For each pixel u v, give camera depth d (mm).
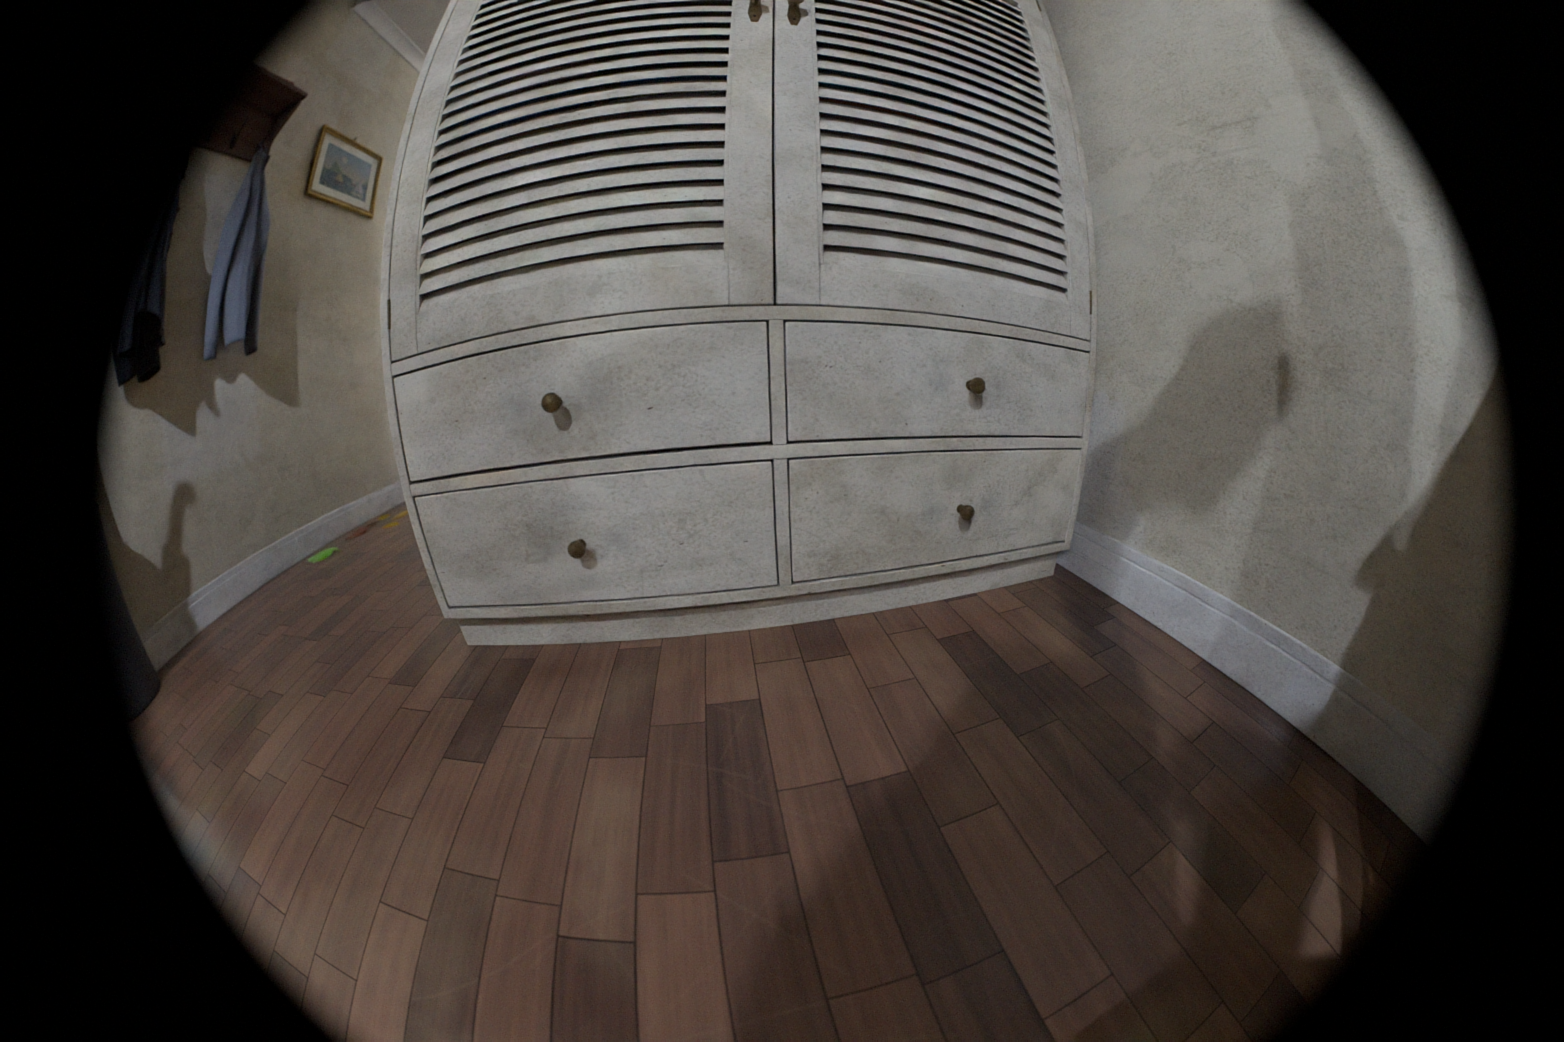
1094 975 112
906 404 525
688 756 377
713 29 289
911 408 528
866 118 380
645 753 375
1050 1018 92
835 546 570
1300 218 158
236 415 389
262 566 518
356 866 122
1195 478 451
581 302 395
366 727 291
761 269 430
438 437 394
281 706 230
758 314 447
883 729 415
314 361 748
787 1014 132
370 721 303
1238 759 239
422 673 424
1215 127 207
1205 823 193
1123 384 573
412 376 357
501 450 424
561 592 502
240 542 427
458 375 379
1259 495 337
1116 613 579
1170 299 431
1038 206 469
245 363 391
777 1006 139
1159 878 167
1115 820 244
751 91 338
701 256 414
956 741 386
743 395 476
